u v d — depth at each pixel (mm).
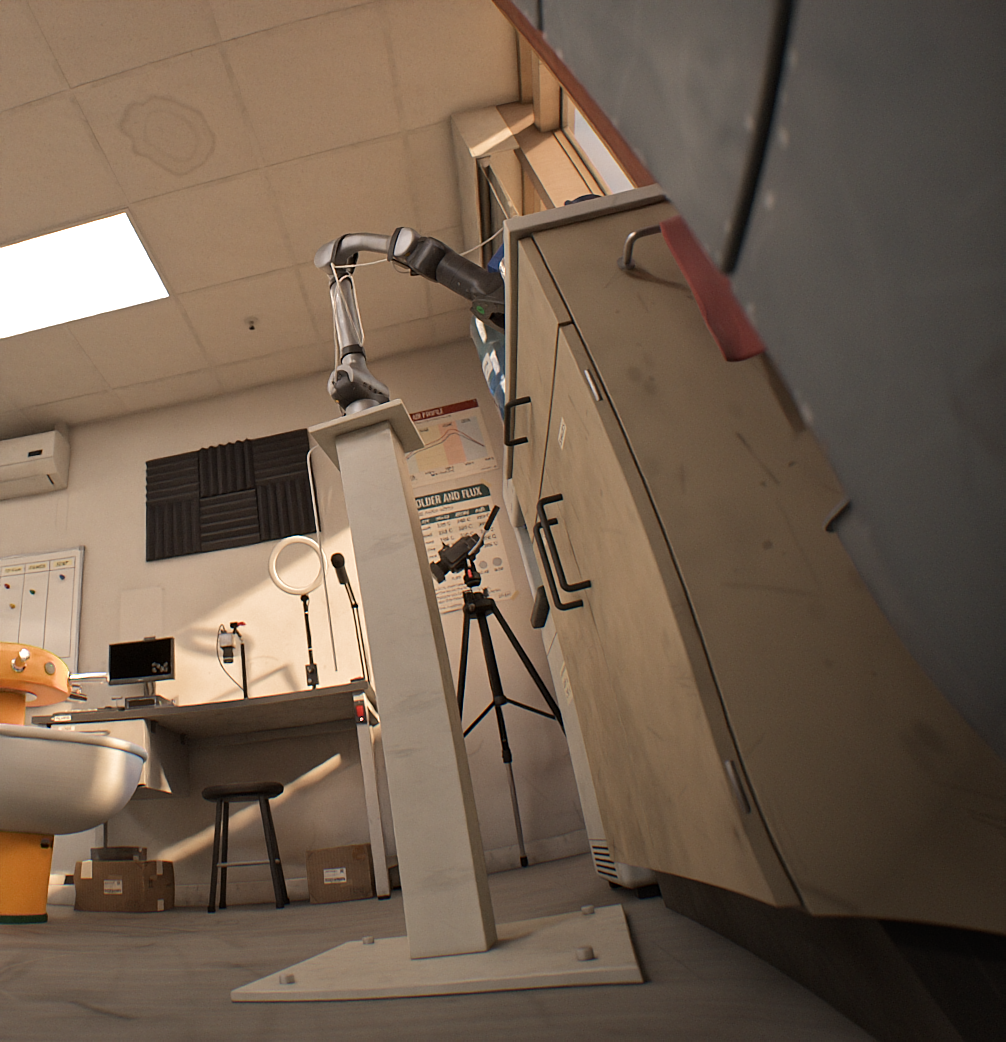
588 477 760
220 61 2606
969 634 121
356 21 2513
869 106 125
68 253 3242
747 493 574
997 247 100
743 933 549
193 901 2363
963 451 116
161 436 4028
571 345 745
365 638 2976
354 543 1121
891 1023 387
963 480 117
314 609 3132
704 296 647
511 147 2597
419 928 714
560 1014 455
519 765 2423
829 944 420
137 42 2526
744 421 620
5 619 3480
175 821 2628
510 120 2714
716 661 490
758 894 392
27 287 3382
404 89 2733
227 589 3314
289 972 705
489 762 2469
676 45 212
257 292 3518
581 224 849
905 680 425
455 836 777
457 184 3096
